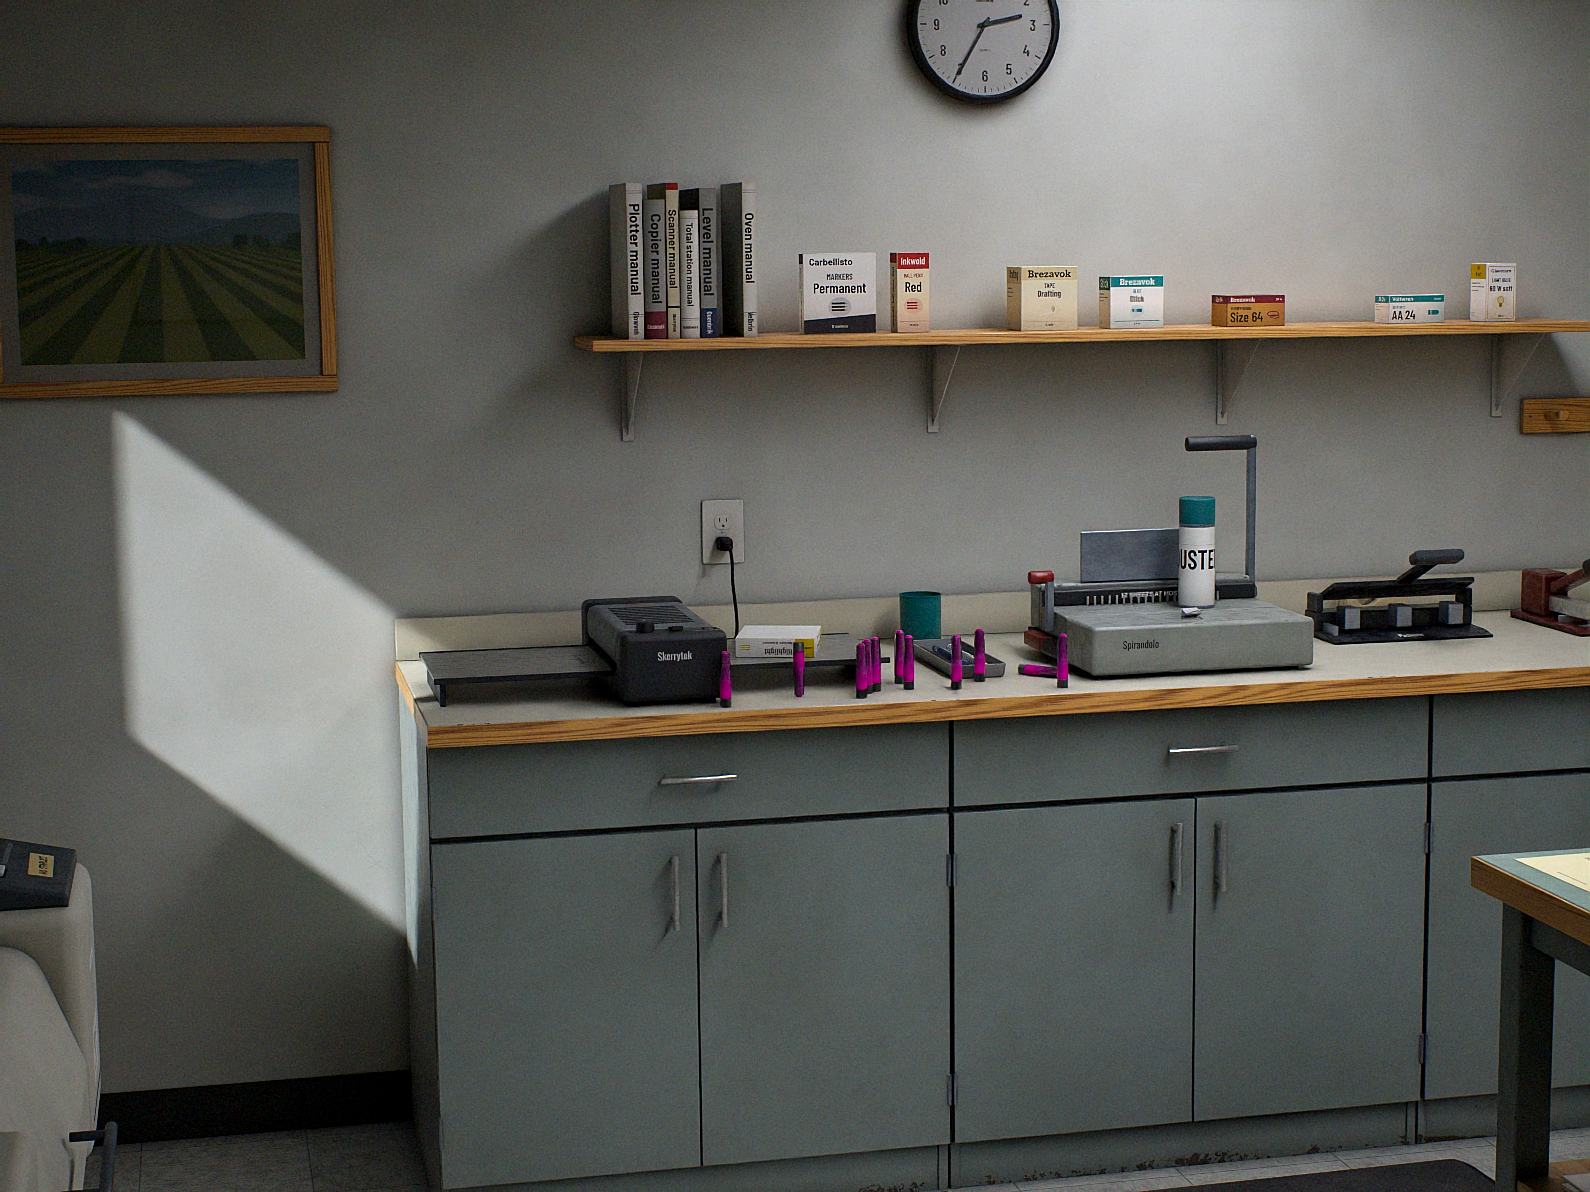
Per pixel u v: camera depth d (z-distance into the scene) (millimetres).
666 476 5002
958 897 4560
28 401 4721
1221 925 4680
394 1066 5029
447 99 4820
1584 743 4797
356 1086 5014
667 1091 4486
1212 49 5139
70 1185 2417
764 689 4563
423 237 4842
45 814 4821
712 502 5023
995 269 5096
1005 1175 4674
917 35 4964
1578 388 5410
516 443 4930
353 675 4916
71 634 4790
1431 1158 4776
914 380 5088
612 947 4431
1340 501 5322
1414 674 4642
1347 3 5190
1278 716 4653
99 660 4808
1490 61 5274
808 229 5003
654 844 4425
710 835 4445
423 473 4897
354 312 4831
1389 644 4981
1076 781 4582
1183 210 5167
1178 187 5159
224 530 4829
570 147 4882
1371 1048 4779
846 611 5096
